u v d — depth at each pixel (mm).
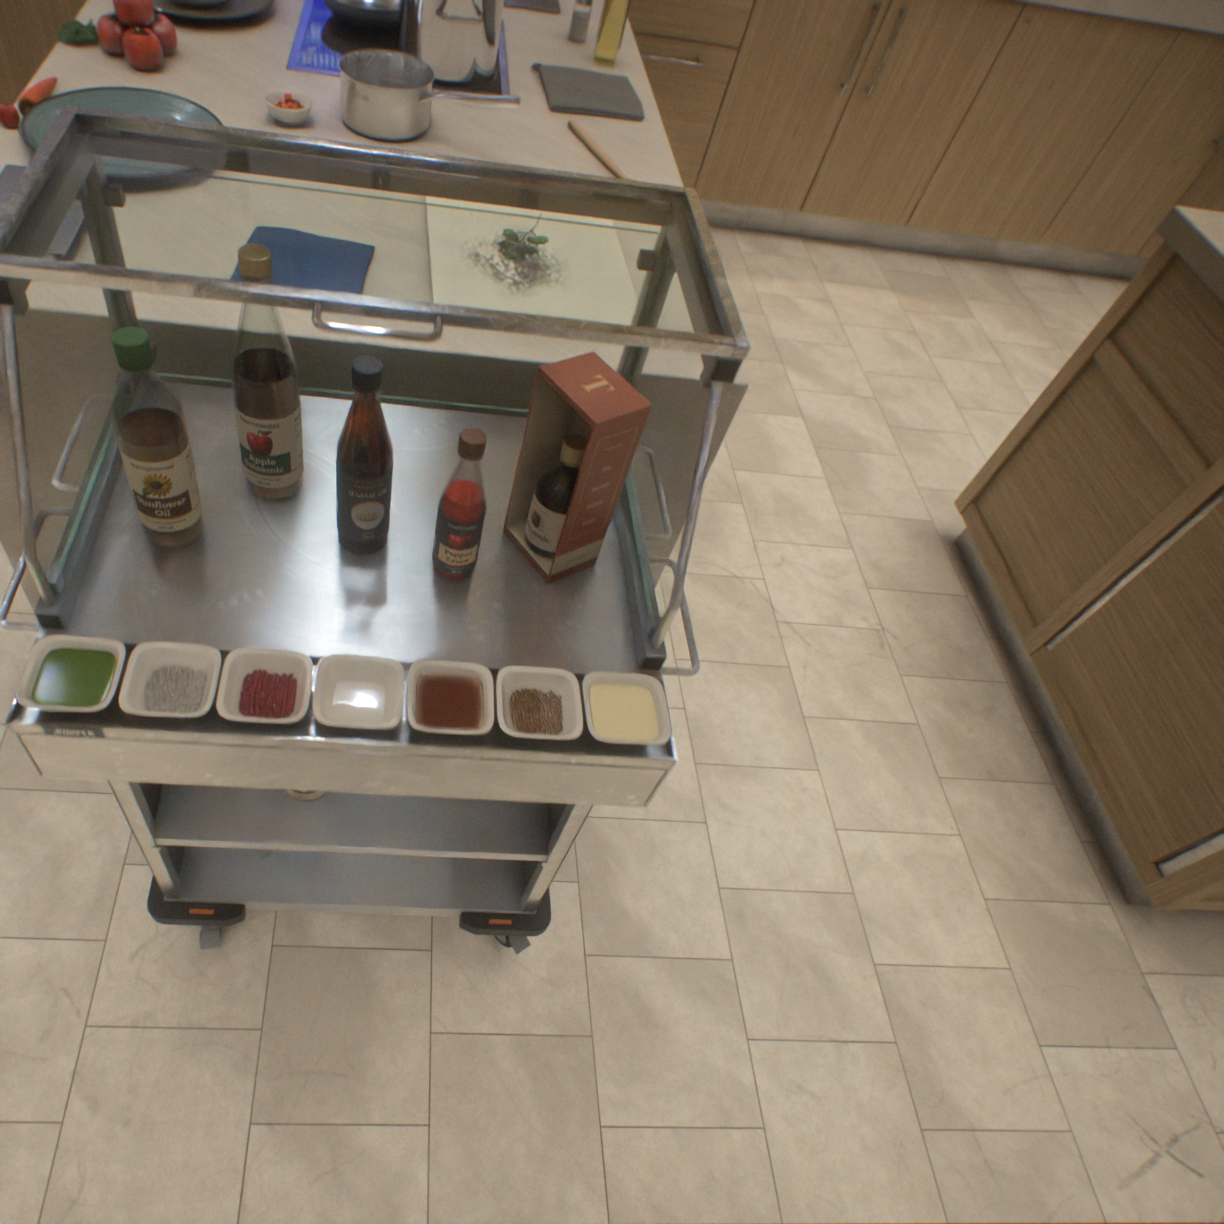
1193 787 1622
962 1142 1493
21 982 1450
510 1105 1435
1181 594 1670
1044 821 1911
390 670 841
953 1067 1567
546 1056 1488
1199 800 1609
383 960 1548
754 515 2389
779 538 2347
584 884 1683
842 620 2195
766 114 2983
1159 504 1752
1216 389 1645
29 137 1216
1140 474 1801
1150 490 1775
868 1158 1459
